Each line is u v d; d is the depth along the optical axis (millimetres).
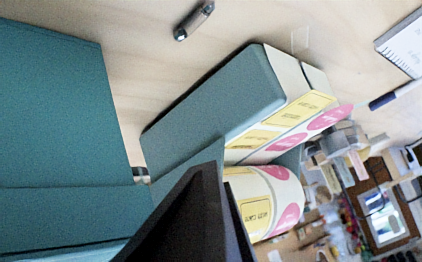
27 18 141
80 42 165
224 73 230
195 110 248
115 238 122
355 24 246
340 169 545
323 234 4325
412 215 4705
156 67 217
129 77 216
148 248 90
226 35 210
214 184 101
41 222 103
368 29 260
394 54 307
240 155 276
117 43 182
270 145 279
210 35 205
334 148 348
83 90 152
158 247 94
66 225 110
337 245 4581
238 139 235
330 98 221
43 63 140
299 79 238
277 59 224
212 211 89
